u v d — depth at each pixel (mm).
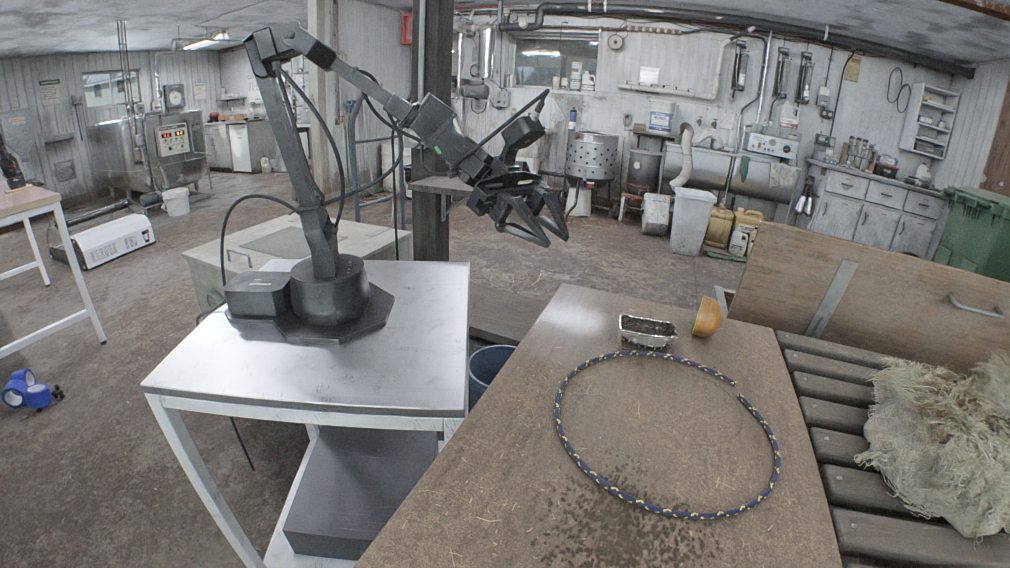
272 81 487
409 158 4565
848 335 805
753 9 2924
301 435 1345
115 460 1075
